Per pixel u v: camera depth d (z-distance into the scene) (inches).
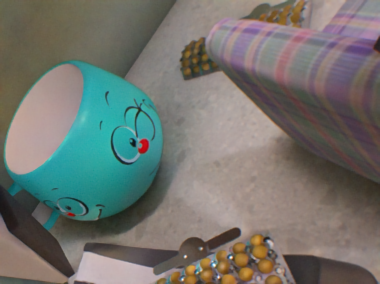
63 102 14.49
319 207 9.45
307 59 5.46
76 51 16.23
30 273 2.96
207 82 13.53
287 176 10.30
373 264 8.27
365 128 5.46
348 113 5.37
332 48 5.23
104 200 12.00
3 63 15.40
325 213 9.31
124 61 17.22
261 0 13.03
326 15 11.08
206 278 7.59
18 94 16.22
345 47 5.11
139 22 16.60
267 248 7.01
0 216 2.52
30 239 2.67
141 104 11.89
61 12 15.26
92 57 16.60
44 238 3.09
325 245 9.07
